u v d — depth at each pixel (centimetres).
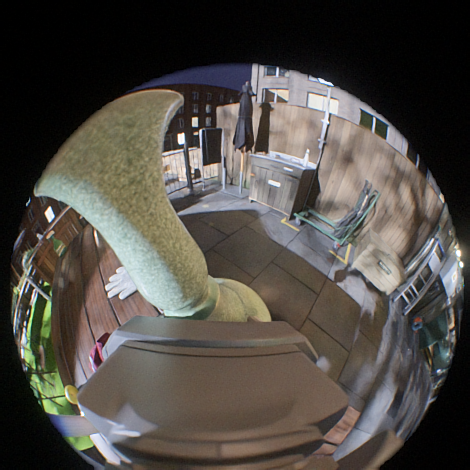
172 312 10.4
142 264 5.4
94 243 52.5
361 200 96.0
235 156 200.5
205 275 8.8
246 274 136.6
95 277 40.4
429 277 61.7
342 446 45.3
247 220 183.3
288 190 151.7
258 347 5.7
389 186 67.7
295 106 57.8
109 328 31.4
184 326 6.5
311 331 110.0
